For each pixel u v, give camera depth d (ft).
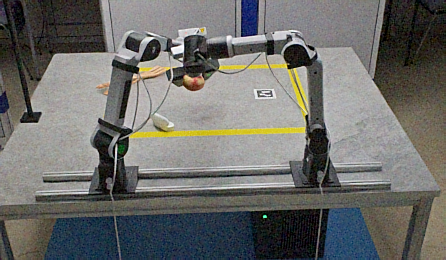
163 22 8.666
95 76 7.302
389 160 5.628
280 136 6.021
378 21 9.881
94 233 7.404
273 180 5.338
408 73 13.330
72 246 7.196
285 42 4.513
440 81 12.958
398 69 13.523
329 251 7.108
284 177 5.380
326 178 5.134
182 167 5.525
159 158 5.662
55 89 6.983
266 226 6.691
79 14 14.326
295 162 5.447
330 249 7.139
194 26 9.080
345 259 6.988
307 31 9.880
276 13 9.652
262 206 5.259
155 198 5.105
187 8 8.841
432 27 15.388
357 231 7.431
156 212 5.219
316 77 4.677
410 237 5.598
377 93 6.879
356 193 5.182
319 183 5.154
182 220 7.622
